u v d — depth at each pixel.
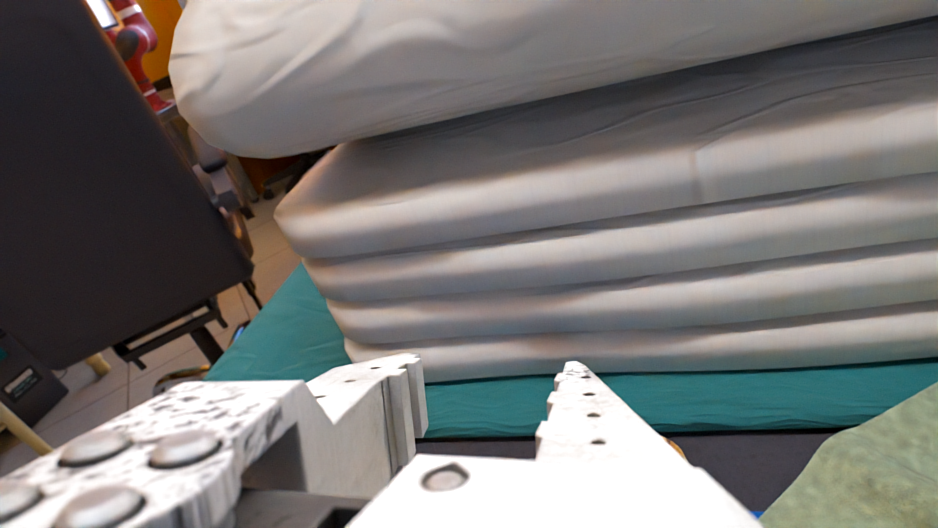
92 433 0.055
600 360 0.406
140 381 1.931
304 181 0.460
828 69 0.341
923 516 0.271
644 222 0.341
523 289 0.393
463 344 0.431
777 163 0.298
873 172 0.288
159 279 1.183
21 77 0.888
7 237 1.001
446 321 0.418
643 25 0.273
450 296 0.412
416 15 0.293
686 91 0.381
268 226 2.825
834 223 0.310
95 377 2.049
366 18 0.302
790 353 0.360
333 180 0.439
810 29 0.286
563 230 0.360
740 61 0.397
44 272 1.060
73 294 1.110
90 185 1.025
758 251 0.329
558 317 0.388
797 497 0.313
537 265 0.364
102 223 1.067
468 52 0.299
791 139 0.289
